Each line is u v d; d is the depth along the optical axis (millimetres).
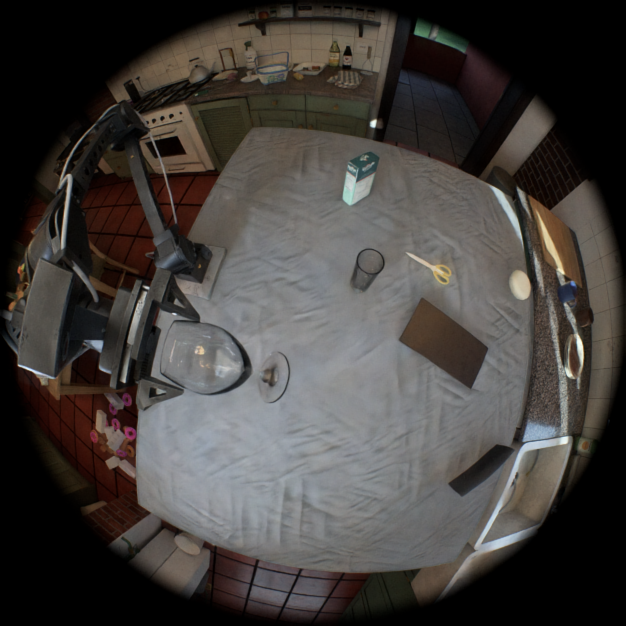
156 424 578
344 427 585
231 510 521
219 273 678
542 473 580
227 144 1468
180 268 532
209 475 548
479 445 556
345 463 562
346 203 729
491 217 733
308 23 673
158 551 821
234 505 526
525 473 668
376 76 1003
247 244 698
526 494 605
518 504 614
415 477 544
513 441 602
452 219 722
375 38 724
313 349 630
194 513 509
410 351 627
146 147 1380
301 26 702
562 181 782
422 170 774
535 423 548
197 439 573
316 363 622
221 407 596
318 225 710
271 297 661
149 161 1580
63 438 1265
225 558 1111
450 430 573
